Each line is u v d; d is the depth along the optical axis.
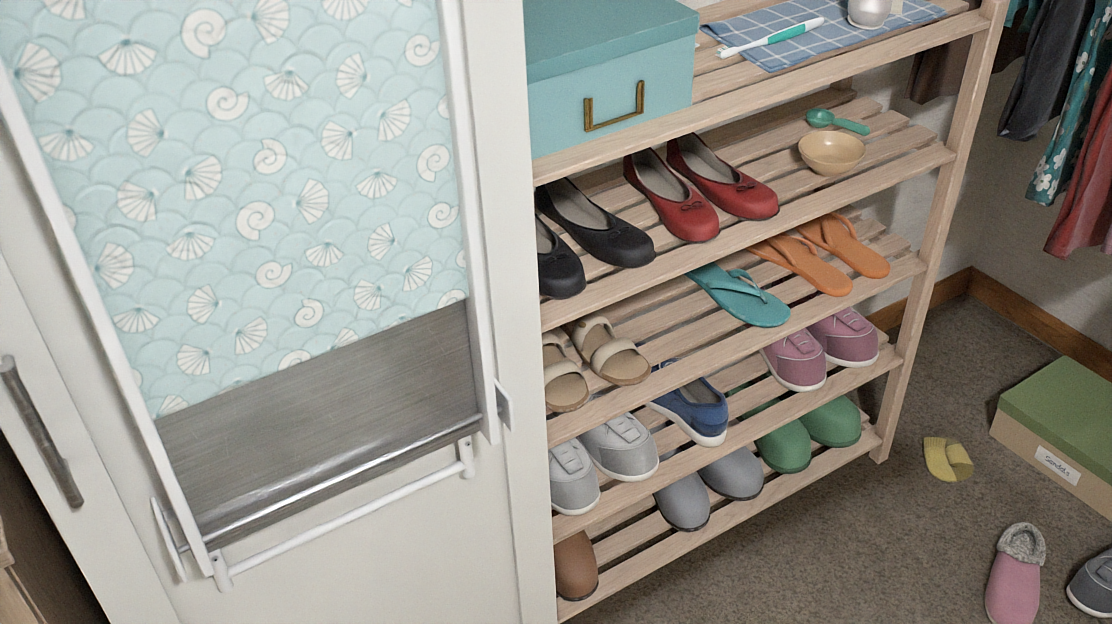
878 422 2.097
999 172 2.392
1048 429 2.055
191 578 1.072
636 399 1.560
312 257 0.844
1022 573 1.846
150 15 0.669
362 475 1.041
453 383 1.040
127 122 0.699
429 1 0.773
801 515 2.050
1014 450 2.161
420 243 0.898
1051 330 2.411
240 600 1.131
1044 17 1.592
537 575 1.421
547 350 1.632
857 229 1.902
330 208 0.827
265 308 0.846
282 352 0.881
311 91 0.761
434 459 1.179
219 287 0.811
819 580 1.926
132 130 0.704
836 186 1.592
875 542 1.991
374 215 0.854
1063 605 1.866
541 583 1.438
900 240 1.870
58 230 0.700
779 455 2.009
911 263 1.813
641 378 1.573
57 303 0.822
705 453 1.779
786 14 1.548
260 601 1.150
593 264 1.449
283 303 0.853
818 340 1.955
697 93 1.355
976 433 2.213
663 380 1.592
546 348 1.635
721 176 1.612
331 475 1.017
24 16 0.629
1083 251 2.268
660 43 1.233
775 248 1.838
